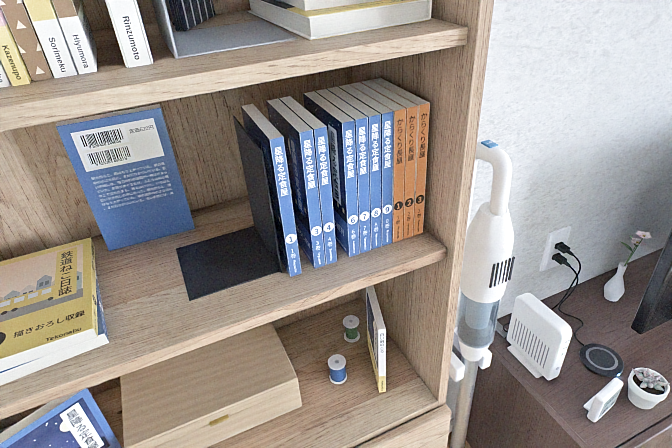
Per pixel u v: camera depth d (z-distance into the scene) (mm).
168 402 669
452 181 518
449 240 560
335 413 719
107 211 577
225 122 637
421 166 541
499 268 747
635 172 1151
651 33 925
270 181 493
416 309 704
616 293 1221
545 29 806
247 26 479
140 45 367
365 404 729
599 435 937
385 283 791
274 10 483
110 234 594
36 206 588
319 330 865
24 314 472
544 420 1006
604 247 1271
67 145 521
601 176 1098
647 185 1205
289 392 701
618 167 1109
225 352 741
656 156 1155
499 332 1175
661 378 972
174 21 478
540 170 991
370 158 504
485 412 1237
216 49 400
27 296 495
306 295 512
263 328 780
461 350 902
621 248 1315
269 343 751
